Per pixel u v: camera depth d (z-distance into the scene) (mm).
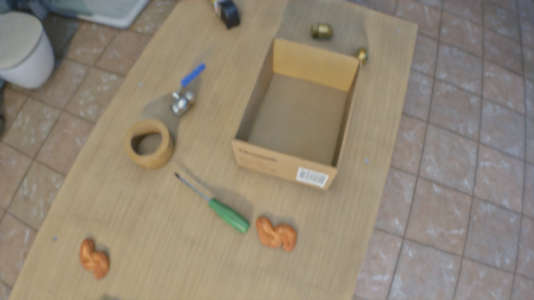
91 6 1993
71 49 1888
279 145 720
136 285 604
